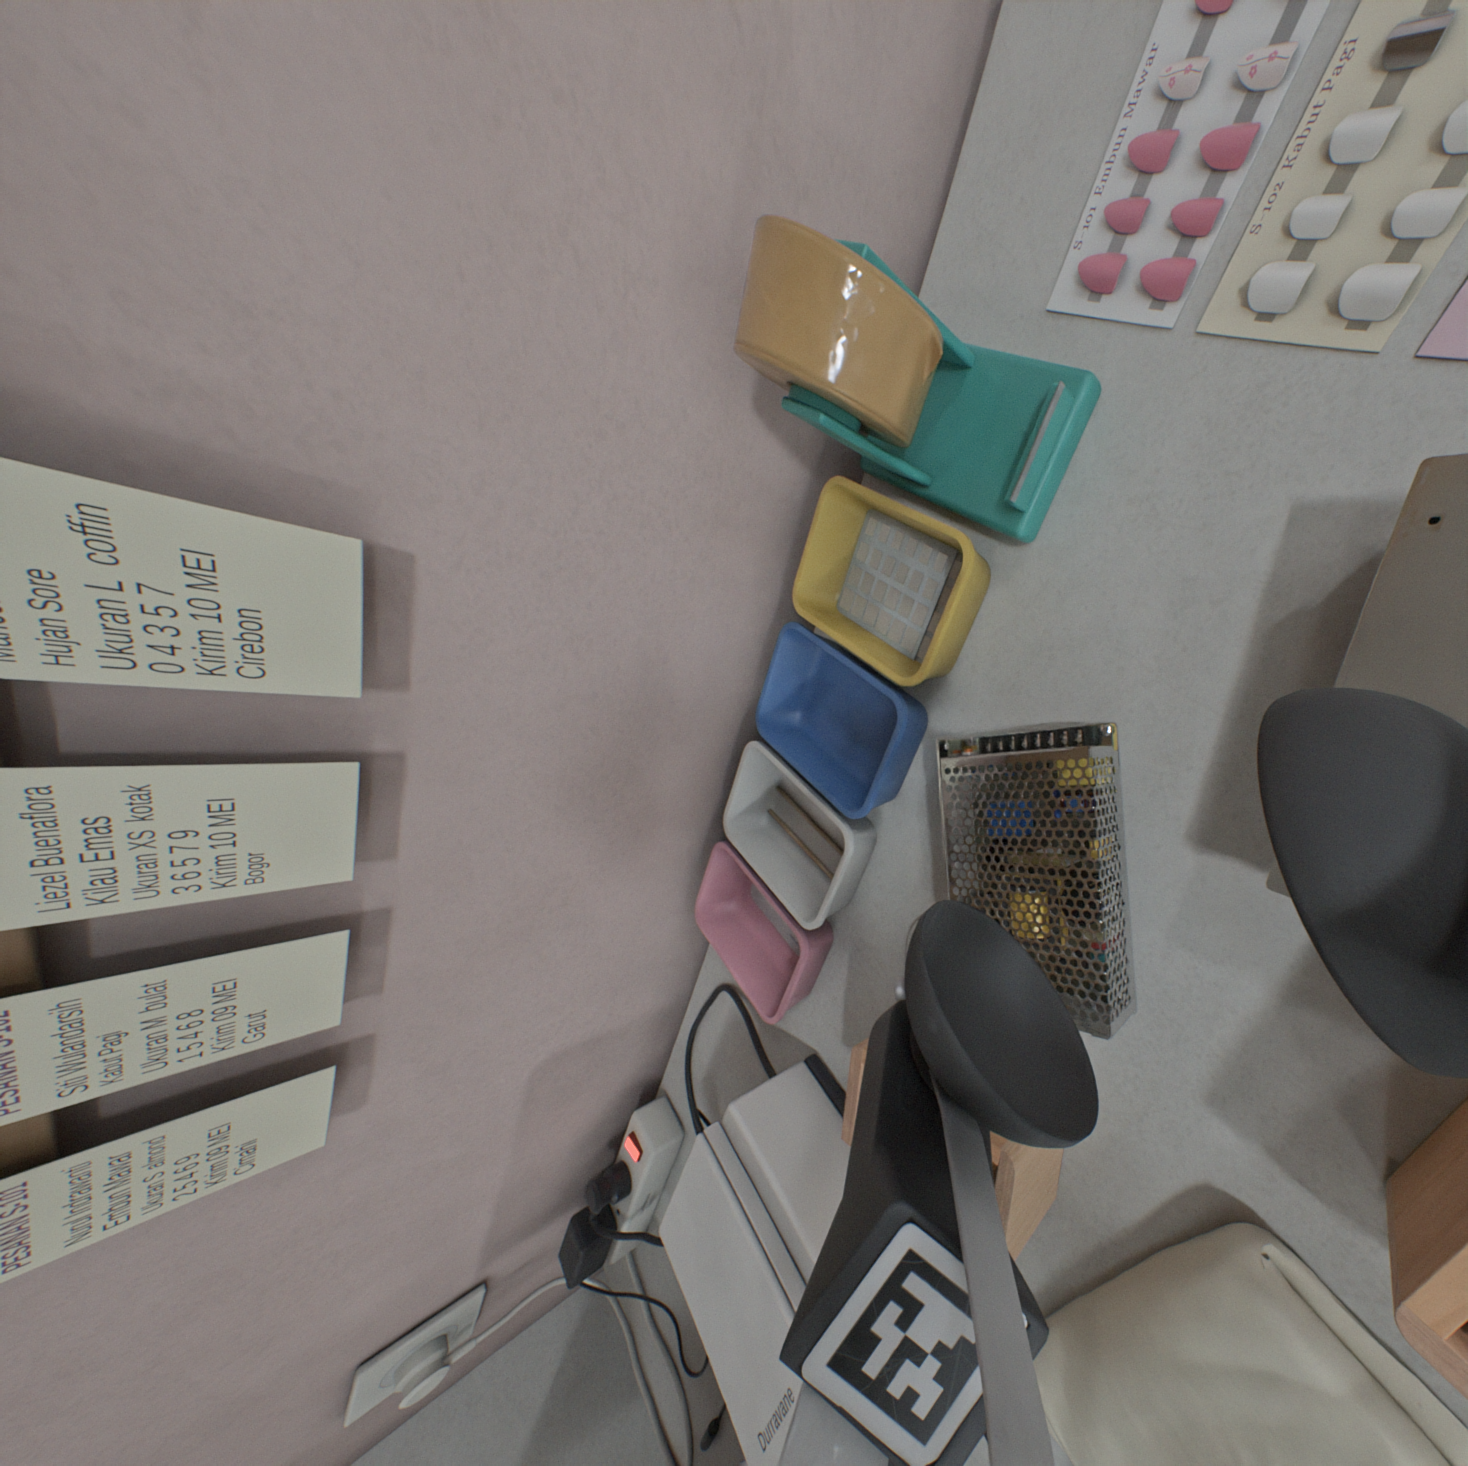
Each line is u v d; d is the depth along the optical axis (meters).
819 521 0.379
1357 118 0.229
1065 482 0.310
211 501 0.238
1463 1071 0.050
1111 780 0.296
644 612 0.363
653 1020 0.599
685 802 0.469
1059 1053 0.098
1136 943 0.299
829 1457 0.062
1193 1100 0.286
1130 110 0.282
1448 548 0.191
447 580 0.292
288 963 0.317
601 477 0.311
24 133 0.193
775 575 0.413
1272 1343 0.247
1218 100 0.260
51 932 0.279
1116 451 0.293
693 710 0.427
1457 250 0.217
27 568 0.208
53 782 0.236
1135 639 0.291
